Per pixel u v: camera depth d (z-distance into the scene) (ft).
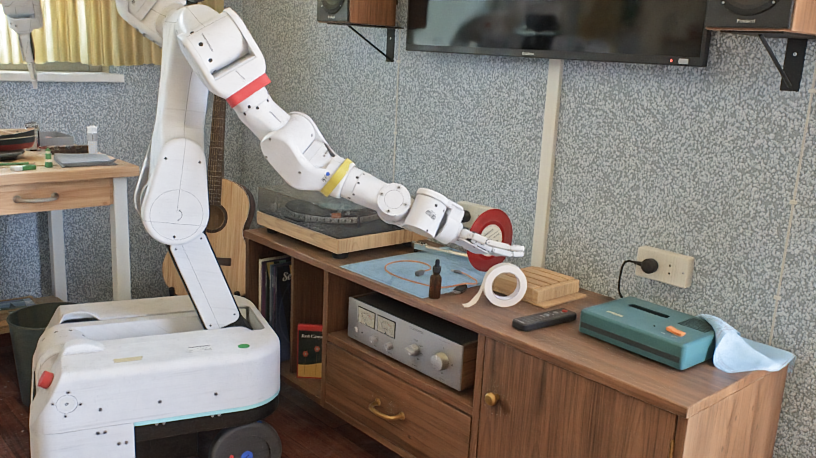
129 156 9.687
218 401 6.135
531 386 5.210
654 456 4.554
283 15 9.599
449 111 7.637
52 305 8.095
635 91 6.078
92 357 5.936
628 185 6.224
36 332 7.389
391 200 5.772
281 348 7.944
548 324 5.488
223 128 9.611
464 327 5.594
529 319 5.450
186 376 5.980
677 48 5.508
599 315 5.243
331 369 6.985
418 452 6.194
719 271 5.733
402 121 8.178
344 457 7.069
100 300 9.816
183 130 6.150
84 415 5.716
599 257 6.516
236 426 6.323
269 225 7.632
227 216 9.619
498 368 5.421
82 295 9.652
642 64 6.002
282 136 5.624
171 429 6.035
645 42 5.689
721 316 5.762
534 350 5.118
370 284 6.363
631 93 6.106
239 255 9.609
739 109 5.479
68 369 5.703
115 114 9.462
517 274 5.831
